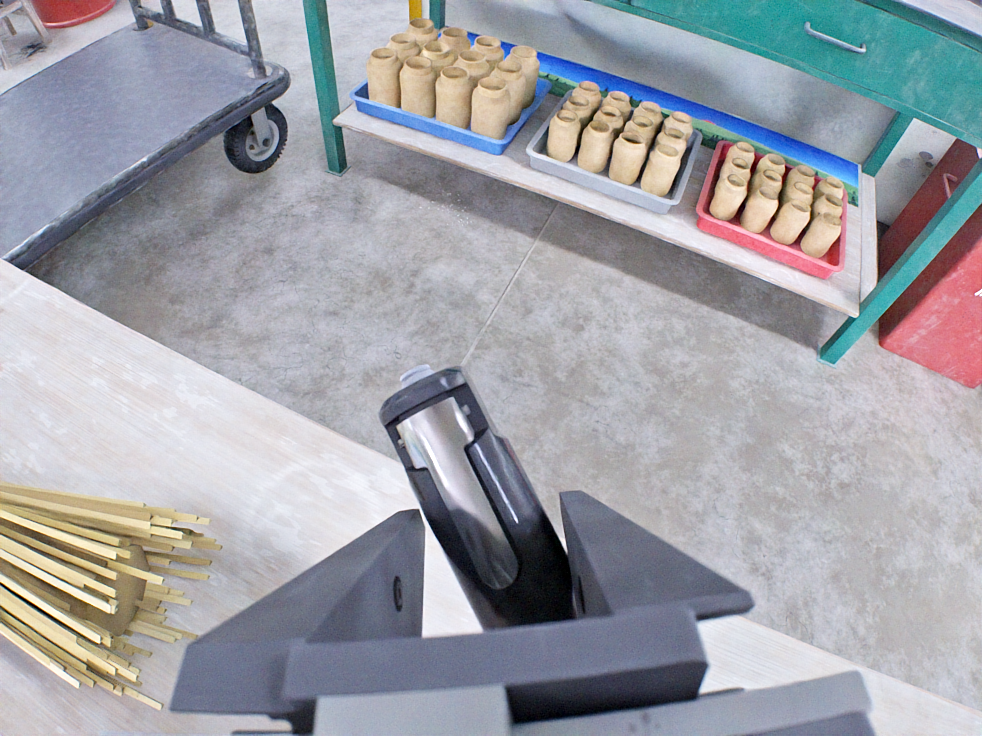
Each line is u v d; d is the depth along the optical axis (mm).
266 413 295
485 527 148
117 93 1275
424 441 154
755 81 1531
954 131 823
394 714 62
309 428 293
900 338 1323
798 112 1540
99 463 272
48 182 1087
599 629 67
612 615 74
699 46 1527
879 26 765
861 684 61
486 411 172
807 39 833
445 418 154
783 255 1233
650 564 91
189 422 289
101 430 282
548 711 71
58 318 319
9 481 262
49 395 290
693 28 907
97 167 1118
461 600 252
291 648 70
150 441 281
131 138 1176
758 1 824
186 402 295
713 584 78
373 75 1357
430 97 1378
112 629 215
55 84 1298
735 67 1526
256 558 254
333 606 88
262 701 69
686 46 1543
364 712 63
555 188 1329
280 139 1537
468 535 148
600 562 95
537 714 71
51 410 286
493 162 1366
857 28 783
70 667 191
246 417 293
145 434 283
